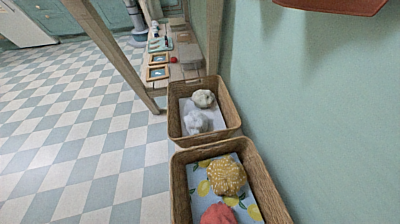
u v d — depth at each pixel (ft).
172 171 1.071
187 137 1.247
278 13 0.823
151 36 4.149
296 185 0.983
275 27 0.872
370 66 0.467
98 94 3.774
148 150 2.591
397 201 0.468
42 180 2.307
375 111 0.477
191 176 1.322
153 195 2.090
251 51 1.225
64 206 2.043
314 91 0.693
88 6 1.277
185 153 1.225
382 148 0.479
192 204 1.174
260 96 1.229
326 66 0.610
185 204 1.203
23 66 5.050
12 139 2.892
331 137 0.653
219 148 1.357
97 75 4.425
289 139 0.957
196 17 3.758
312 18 0.628
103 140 2.780
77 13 1.254
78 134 2.906
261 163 1.066
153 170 2.339
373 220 0.551
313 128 0.743
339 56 0.552
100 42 1.519
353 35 0.495
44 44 6.041
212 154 1.523
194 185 1.268
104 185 2.213
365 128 0.515
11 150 2.716
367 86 0.485
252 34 1.153
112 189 2.169
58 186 2.233
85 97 3.712
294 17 0.720
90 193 2.144
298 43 0.728
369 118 0.498
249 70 1.336
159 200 2.043
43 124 3.133
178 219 0.943
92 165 2.443
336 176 0.668
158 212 1.946
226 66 2.022
